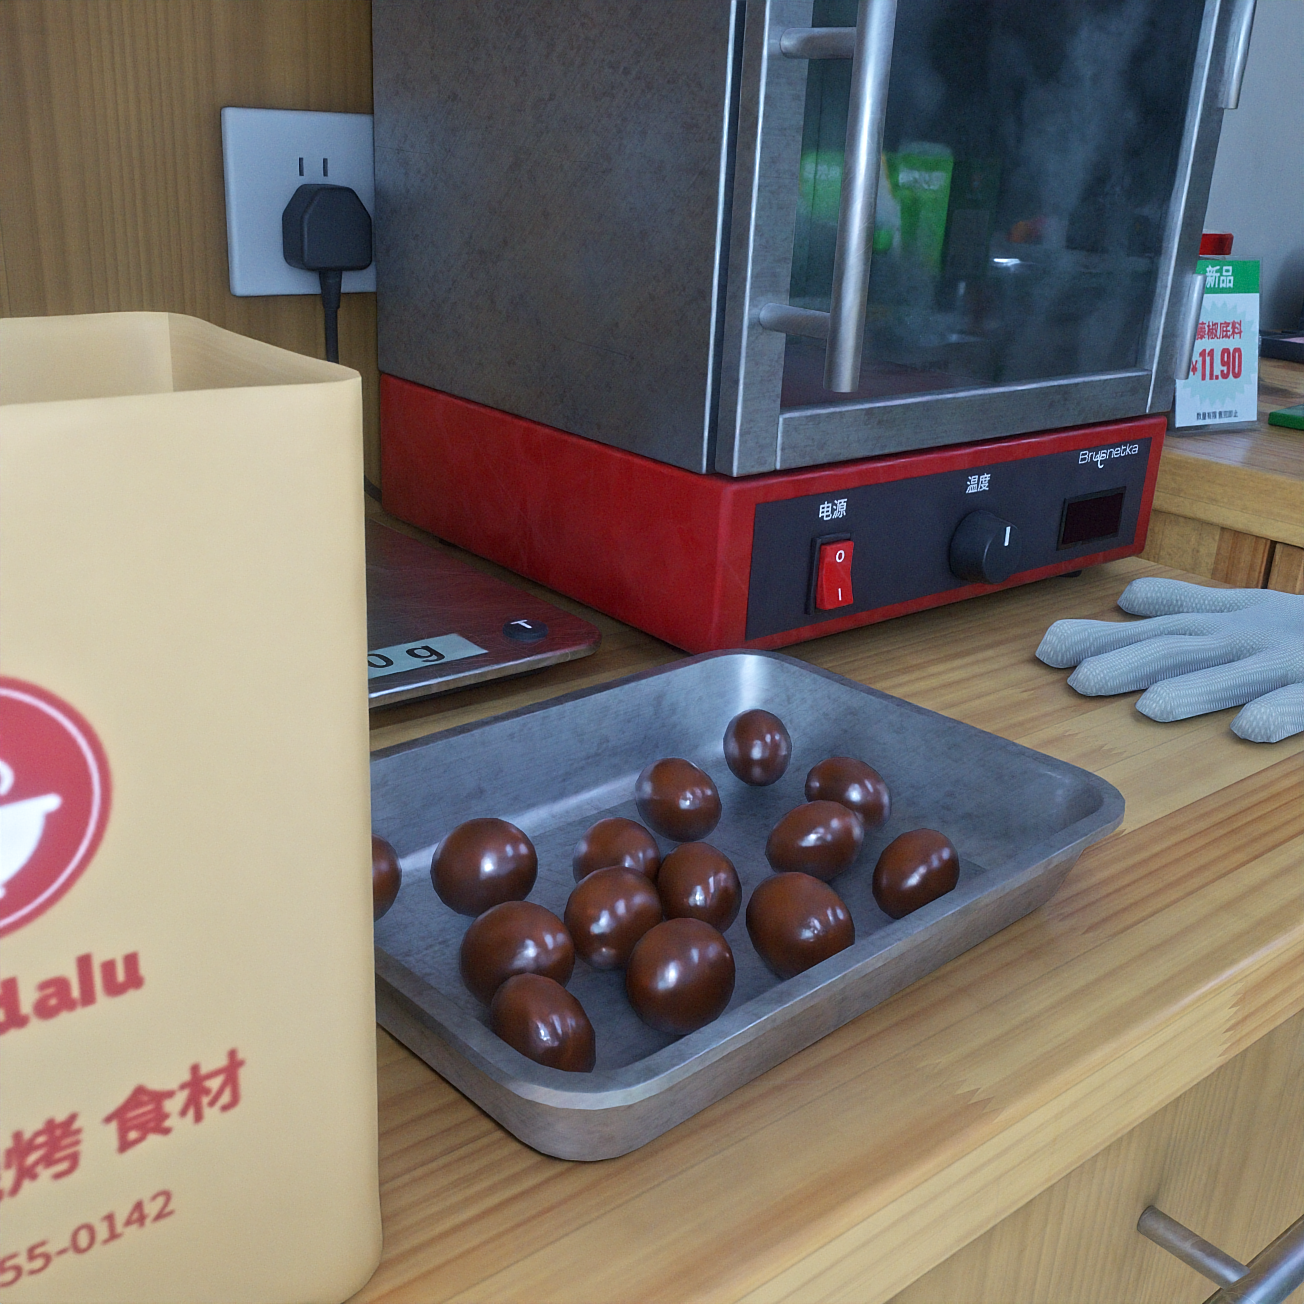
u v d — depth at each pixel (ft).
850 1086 1.082
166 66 2.086
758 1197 0.965
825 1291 0.960
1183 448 2.635
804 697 1.592
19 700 0.623
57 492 0.607
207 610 0.668
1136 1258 1.494
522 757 1.432
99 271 2.113
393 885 1.210
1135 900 1.372
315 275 2.304
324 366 0.725
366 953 0.792
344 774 0.741
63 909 0.667
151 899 0.695
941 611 2.178
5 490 0.593
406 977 0.989
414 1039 1.046
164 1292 0.773
